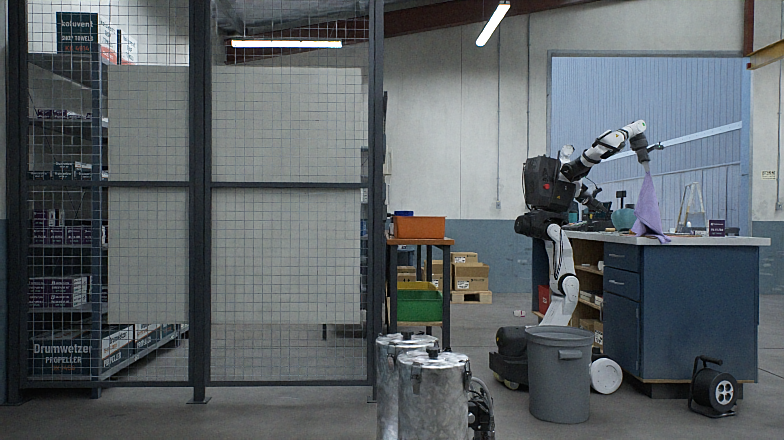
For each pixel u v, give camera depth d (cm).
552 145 2437.5
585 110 2054.8
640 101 1626.0
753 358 328.2
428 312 334.9
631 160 1679.8
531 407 300.6
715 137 1265.8
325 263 325.0
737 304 327.7
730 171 1212.0
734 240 325.0
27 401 320.0
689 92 1372.6
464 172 781.5
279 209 324.1
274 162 323.8
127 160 321.9
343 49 776.1
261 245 324.1
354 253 325.3
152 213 322.5
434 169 780.5
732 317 327.7
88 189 406.5
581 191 370.8
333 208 324.8
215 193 323.2
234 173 323.3
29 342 329.7
